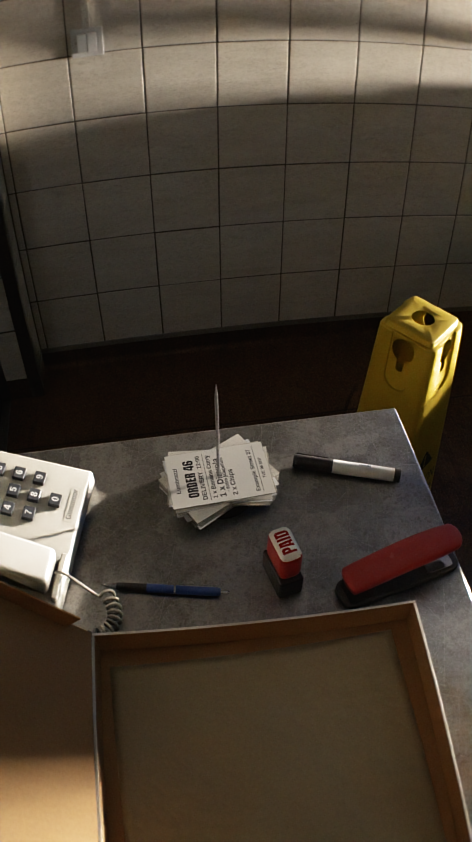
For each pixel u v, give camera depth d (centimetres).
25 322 202.0
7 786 47.7
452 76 175.9
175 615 72.3
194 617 72.1
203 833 55.6
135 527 80.1
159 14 152.8
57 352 230.1
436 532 72.2
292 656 68.6
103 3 147.7
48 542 74.9
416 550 70.9
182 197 195.9
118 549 78.0
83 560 76.9
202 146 184.5
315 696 65.4
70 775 53.7
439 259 226.7
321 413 218.5
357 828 55.5
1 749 49.5
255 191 198.2
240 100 175.5
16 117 167.0
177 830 55.7
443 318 104.0
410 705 64.2
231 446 84.9
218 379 229.2
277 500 82.8
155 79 166.9
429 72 174.5
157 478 85.1
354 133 187.8
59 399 223.3
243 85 172.2
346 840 54.8
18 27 147.6
